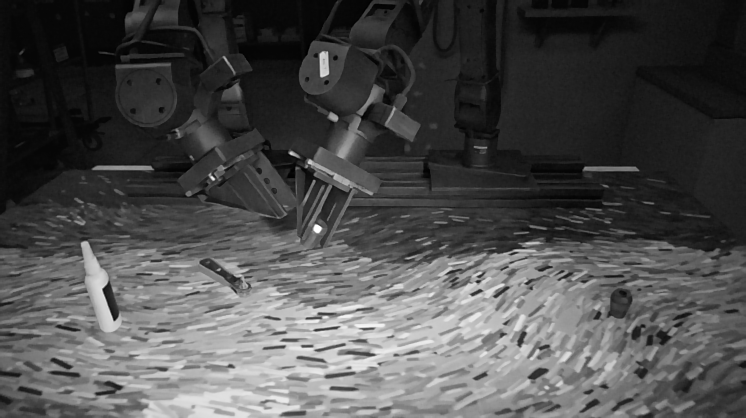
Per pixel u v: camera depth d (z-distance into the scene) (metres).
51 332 0.668
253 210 0.614
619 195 0.977
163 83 0.520
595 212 0.920
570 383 0.573
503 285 0.735
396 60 0.641
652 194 0.977
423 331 0.653
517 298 0.708
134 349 0.637
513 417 0.534
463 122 0.923
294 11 6.084
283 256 0.816
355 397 0.562
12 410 0.557
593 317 0.670
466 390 0.567
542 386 0.570
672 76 1.984
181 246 0.850
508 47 2.152
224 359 0.618
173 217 0.940
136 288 0.749
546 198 0.937
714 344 0.621
